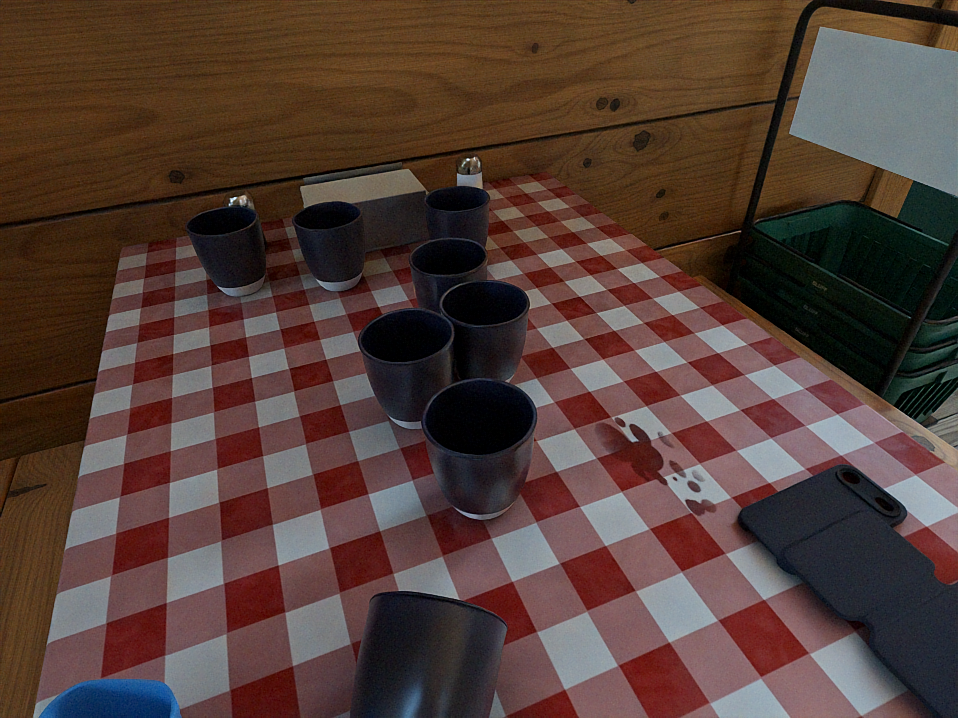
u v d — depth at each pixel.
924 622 0.385
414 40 0.872
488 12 0.887
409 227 0.837
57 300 0.895
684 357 0.626
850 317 1.104
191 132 0.833
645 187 1.184
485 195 0.752
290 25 0.803
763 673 0.372
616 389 0.589
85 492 0.504
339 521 0.473
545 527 0.463
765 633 0.392
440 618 0.318
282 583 0.431
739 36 1.068
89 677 0.382
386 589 0.425
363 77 0.875
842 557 0.424
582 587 0.422
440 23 0.871
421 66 0.896
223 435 0.554
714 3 1.013
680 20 1.008
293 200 0.940
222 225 0.749
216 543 0.460
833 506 0.461
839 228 1.388
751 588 0.417
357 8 0.821
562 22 0.936
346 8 0.816
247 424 0.565
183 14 0.754
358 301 0.733
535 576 0.430
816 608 0.404
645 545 0.447
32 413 0.982
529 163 1.057
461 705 0.301
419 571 0.436
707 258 1.368
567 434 0.542
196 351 0.660
